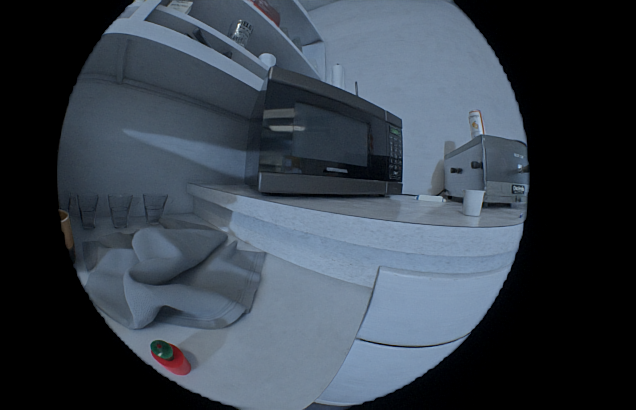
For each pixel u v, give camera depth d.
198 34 0.244
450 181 0.438
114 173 0.316
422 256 0.168
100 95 0.217
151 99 0.398
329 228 0.225
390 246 0.174
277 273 0.251
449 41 0.424
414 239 0.157
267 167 0.315
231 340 0.102
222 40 0.340
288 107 0.330
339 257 0.241
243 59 0.440
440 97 0.543
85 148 0.204
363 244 0.195
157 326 0.080
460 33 0.329
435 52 0.511
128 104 0.327
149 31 0.155
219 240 0.320
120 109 0.305
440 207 0.271
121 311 0.058
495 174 0.182
